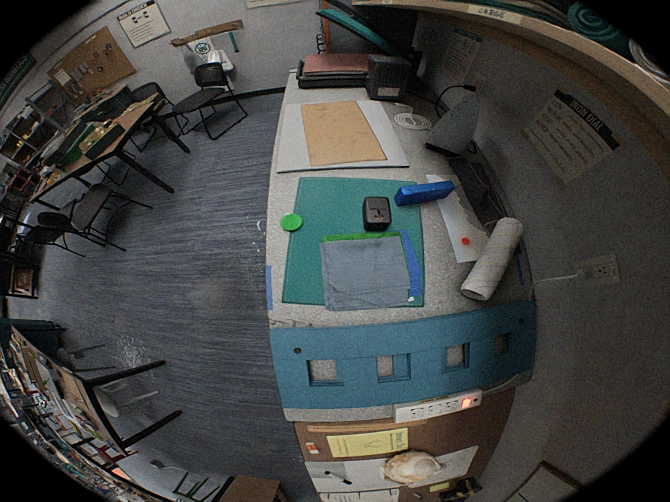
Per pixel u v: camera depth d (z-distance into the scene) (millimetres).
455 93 564
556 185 327
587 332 234
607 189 194
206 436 846
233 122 1723
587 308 252
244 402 989
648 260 118
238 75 1495
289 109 623
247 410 967
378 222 429
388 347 368
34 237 667
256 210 1389
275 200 514
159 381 1003
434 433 357
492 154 525
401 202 478
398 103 626
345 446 354
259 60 1327
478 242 471
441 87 627
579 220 283
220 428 892
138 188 1518
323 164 530
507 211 497
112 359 1025
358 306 428
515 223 413
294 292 445
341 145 552
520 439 231
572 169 266
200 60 1085
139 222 1400
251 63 1350
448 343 364
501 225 431
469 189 499
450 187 442
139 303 1195
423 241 474
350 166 530
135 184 1538
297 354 367
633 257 153
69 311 1137
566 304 315
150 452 631
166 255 1306
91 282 1240
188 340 1123
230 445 828
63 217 855
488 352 352
